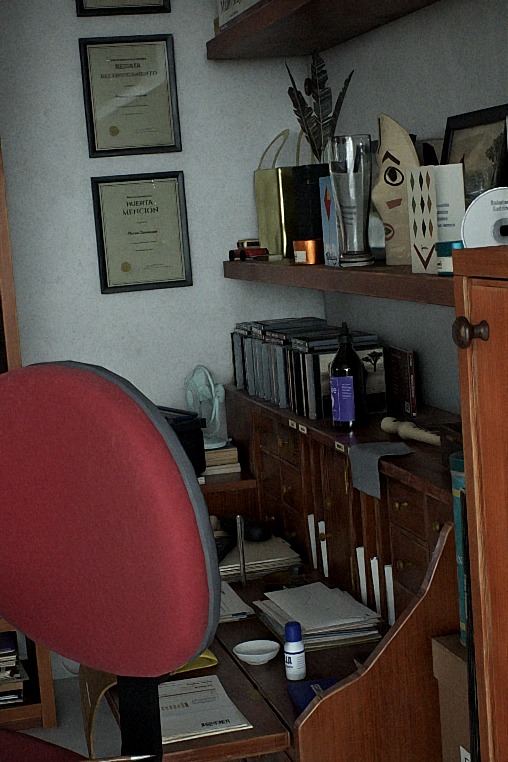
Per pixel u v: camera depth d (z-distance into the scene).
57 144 3.251
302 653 2.100
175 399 3.381
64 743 2.943
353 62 3.047
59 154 3.254
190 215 3.346
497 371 1.144
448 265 1.981
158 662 1.391
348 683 1.884
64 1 3.222
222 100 3.337
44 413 1.438
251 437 3.088
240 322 3.403
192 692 2.060
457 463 1.793
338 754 1.890
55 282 3.281
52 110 3.240
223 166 3.354
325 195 2.593
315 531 2.693
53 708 3.034
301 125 3.111
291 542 2.885
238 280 3.391
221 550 2.700
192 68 3.311
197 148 3.334
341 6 2.524
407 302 2.875
